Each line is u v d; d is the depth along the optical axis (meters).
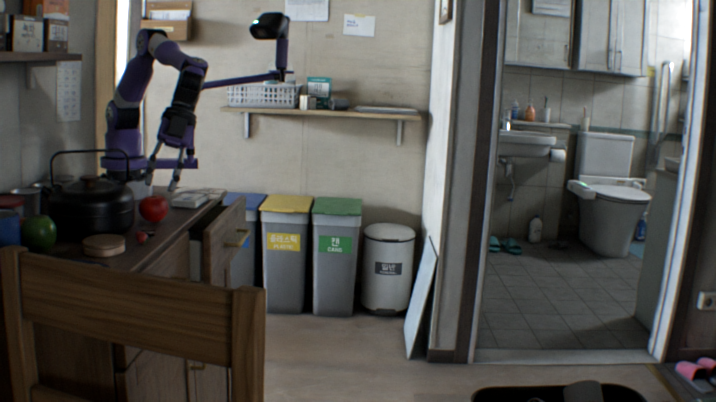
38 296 0.772
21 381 0.798
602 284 3.381
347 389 2.150
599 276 3.527
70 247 1.041
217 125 2.957
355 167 2.987
